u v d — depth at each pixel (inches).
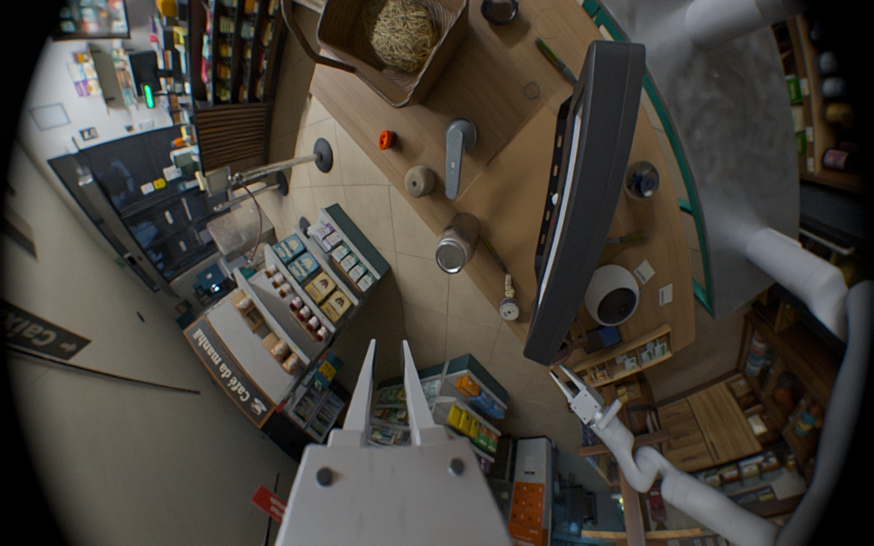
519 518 75.28
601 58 3.30
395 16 11.07
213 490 32.30
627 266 15.62
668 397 53.59
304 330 51.16
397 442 83.59
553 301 7.97
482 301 69.22
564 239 6.61
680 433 39.75
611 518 130.57
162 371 49.24
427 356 102.15
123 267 47.73
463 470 2.11
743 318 25.31
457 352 90.21
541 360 9.81
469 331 79.66
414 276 75.77
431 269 70.80
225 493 36.49
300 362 44.55
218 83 31.29
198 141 36.72
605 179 4.84
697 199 9.02
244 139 54.94
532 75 11.78
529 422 103.34
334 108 19.16
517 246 20.04
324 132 57.69
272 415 158.31
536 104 12.87
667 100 7.29
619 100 3.56
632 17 5.77
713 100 5.11
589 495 165.13
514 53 11.35
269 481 73.58
